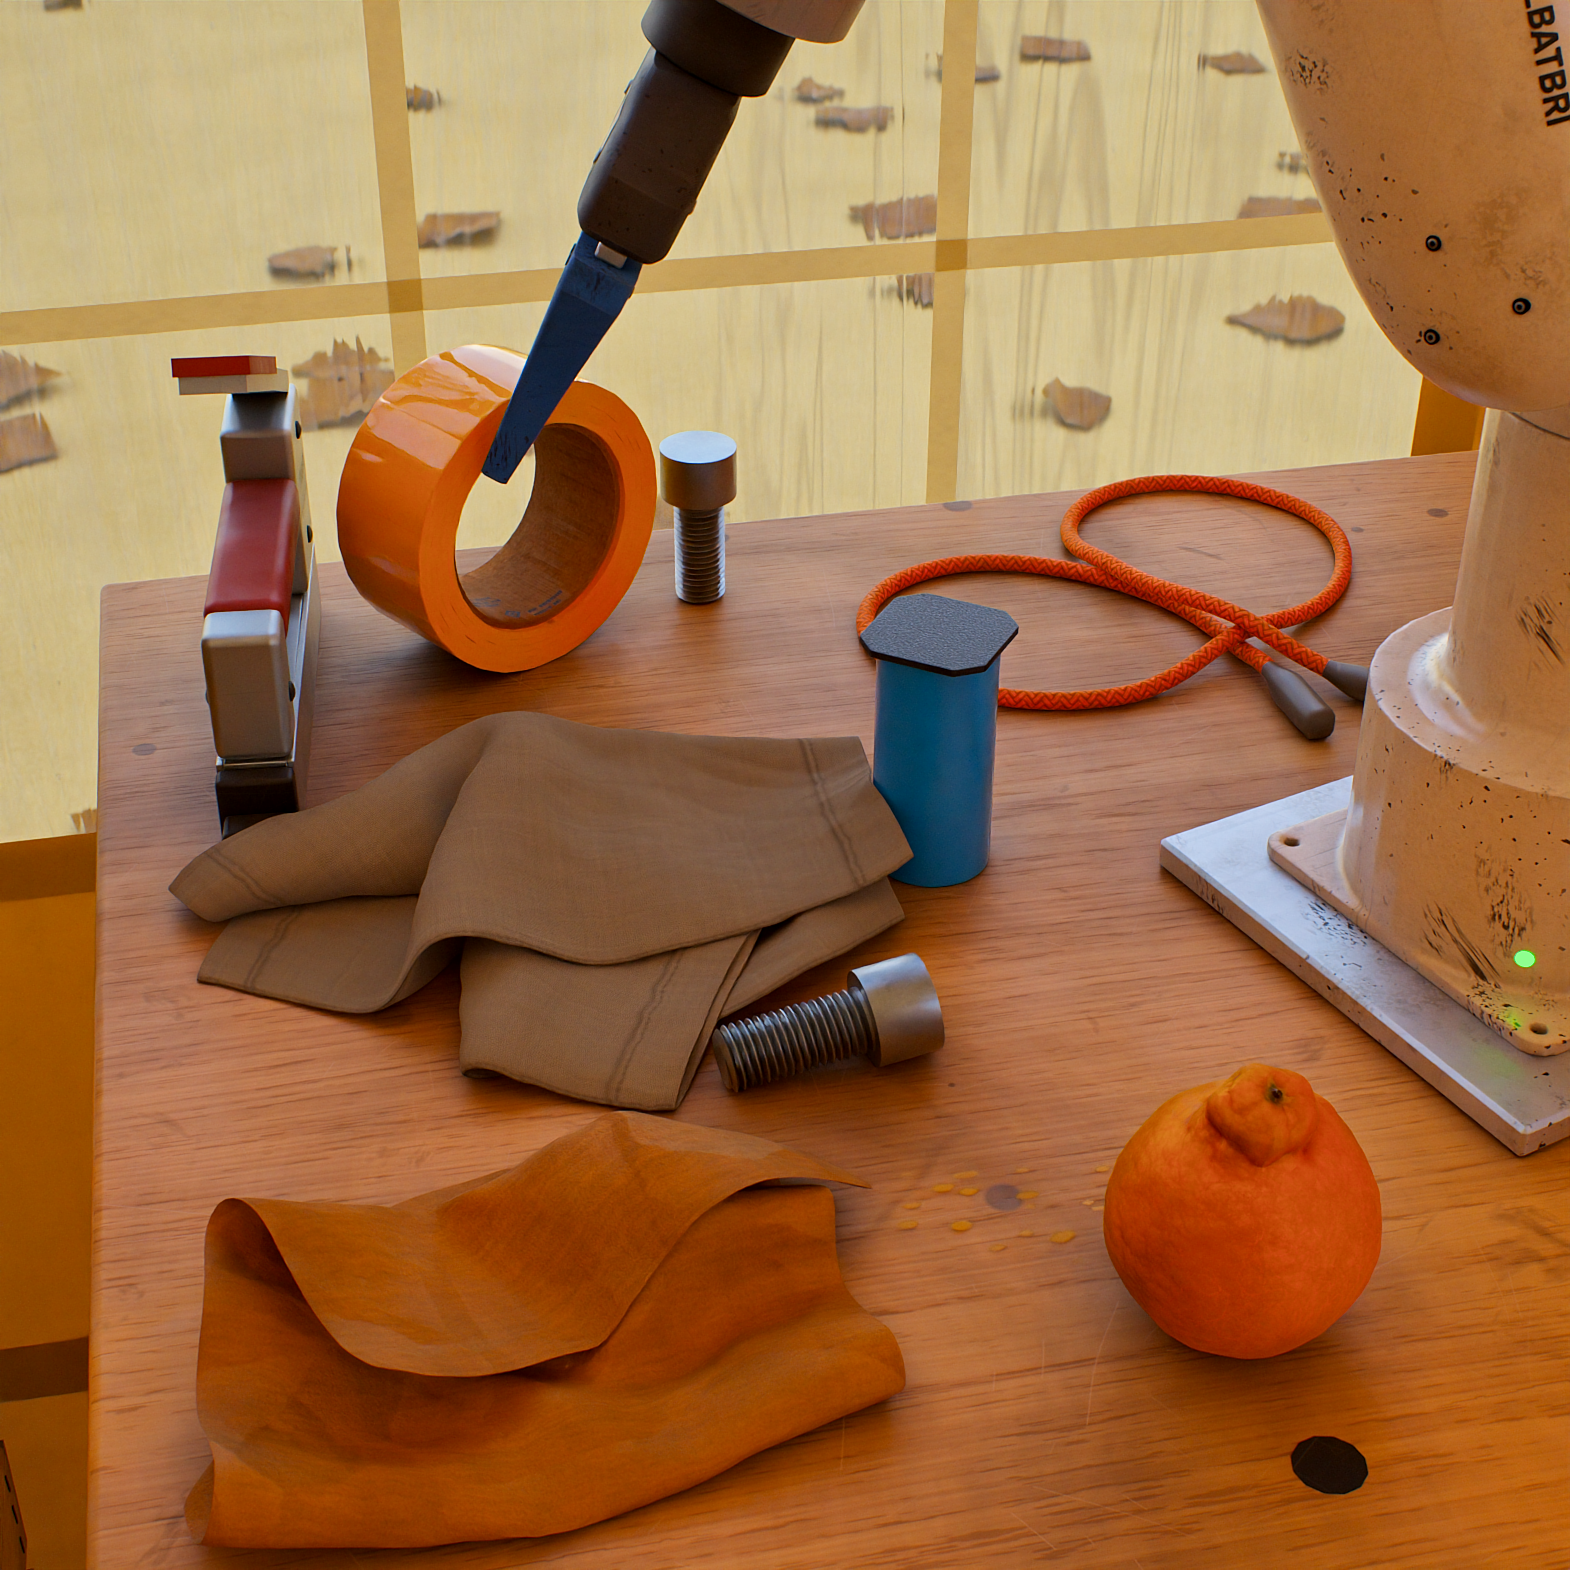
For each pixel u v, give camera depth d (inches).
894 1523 23.55
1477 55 21.96
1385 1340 25.59
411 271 42.99
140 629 38.31
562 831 32.08
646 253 31.96
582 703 36.45
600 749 34.14
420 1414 24.29
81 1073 50.24
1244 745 35.51
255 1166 27.81
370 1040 29.73
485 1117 28.54
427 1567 23.09
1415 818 29.47
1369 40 22.39
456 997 30.45
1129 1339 25.59
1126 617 38.73
